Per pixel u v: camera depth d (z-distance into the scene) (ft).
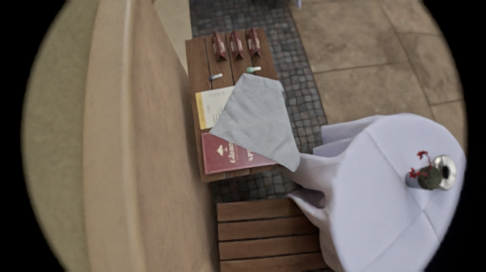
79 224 0.798
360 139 1.870
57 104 0.790
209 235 3.084
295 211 2.642
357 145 1.856
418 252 1.598
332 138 2.703
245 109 2.434
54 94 0.775
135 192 0.958
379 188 1.763
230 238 2.562
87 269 0.757
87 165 0.909
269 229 2.588
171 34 5.101
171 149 2.075
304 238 2.554
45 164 0.677
